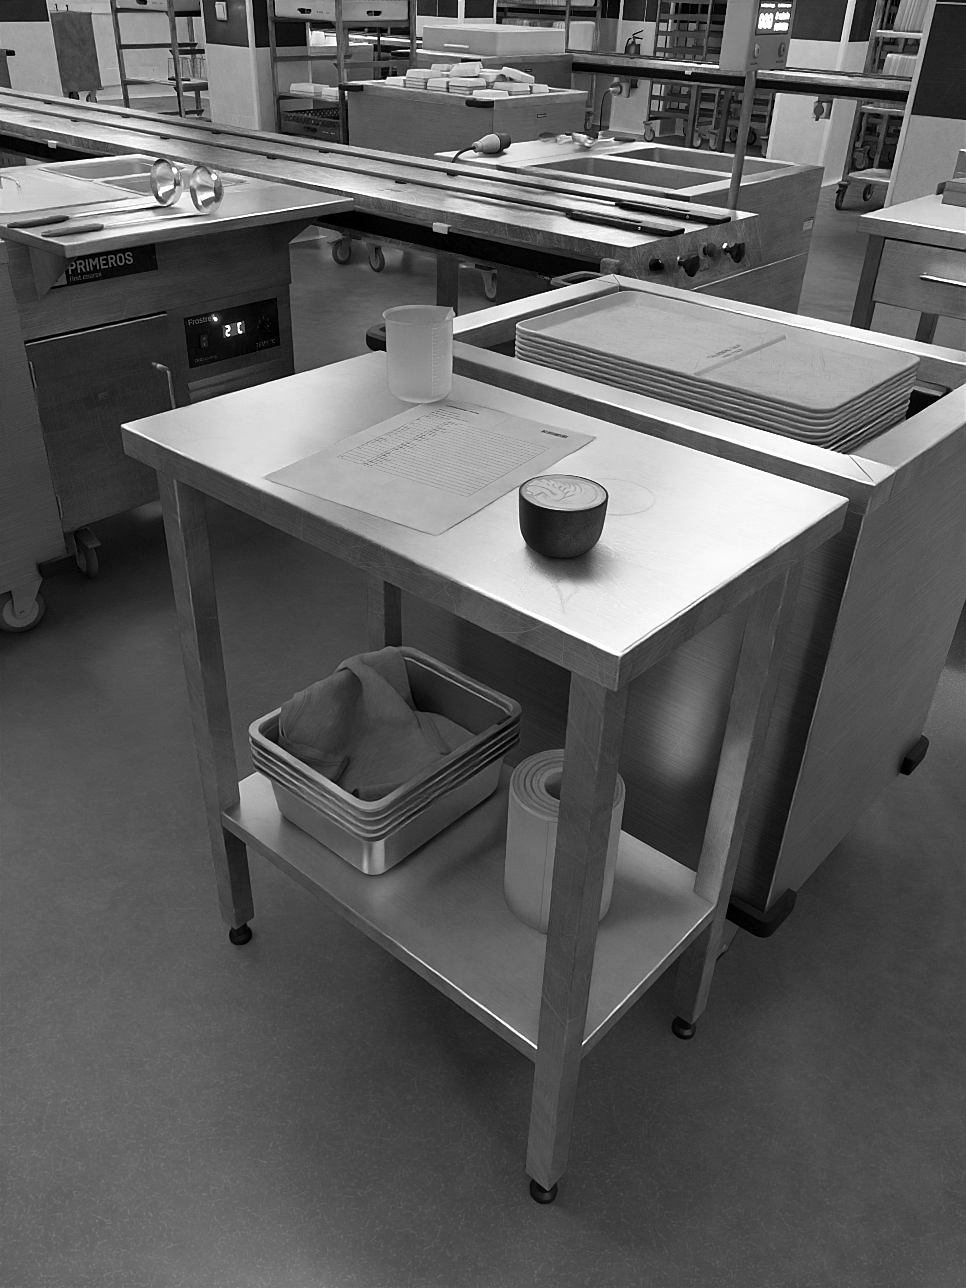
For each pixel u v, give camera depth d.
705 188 2.842
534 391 1.470
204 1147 1.455
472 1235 1.363
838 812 1.678
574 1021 1.199
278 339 2.907
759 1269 1.337
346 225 2.689
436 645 1.848
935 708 2.387
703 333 1.675
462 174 2.873
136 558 2.882
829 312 5.233
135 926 1.784
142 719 2.271
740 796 1.348
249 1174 1.424
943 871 1.948
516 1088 1.545
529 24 10.486
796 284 3.394
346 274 5.612
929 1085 1.568
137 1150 1.448
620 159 3.249
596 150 3.401
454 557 1.013
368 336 1.651
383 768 1.559
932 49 3.501
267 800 1.612
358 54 7.758
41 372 2.419
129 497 2.725
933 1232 1.383
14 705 2.301
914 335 3.899
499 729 1.524
